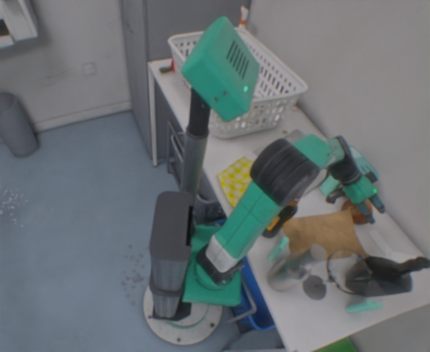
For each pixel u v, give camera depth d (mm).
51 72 1856
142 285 1592
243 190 849
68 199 1911
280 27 1059
